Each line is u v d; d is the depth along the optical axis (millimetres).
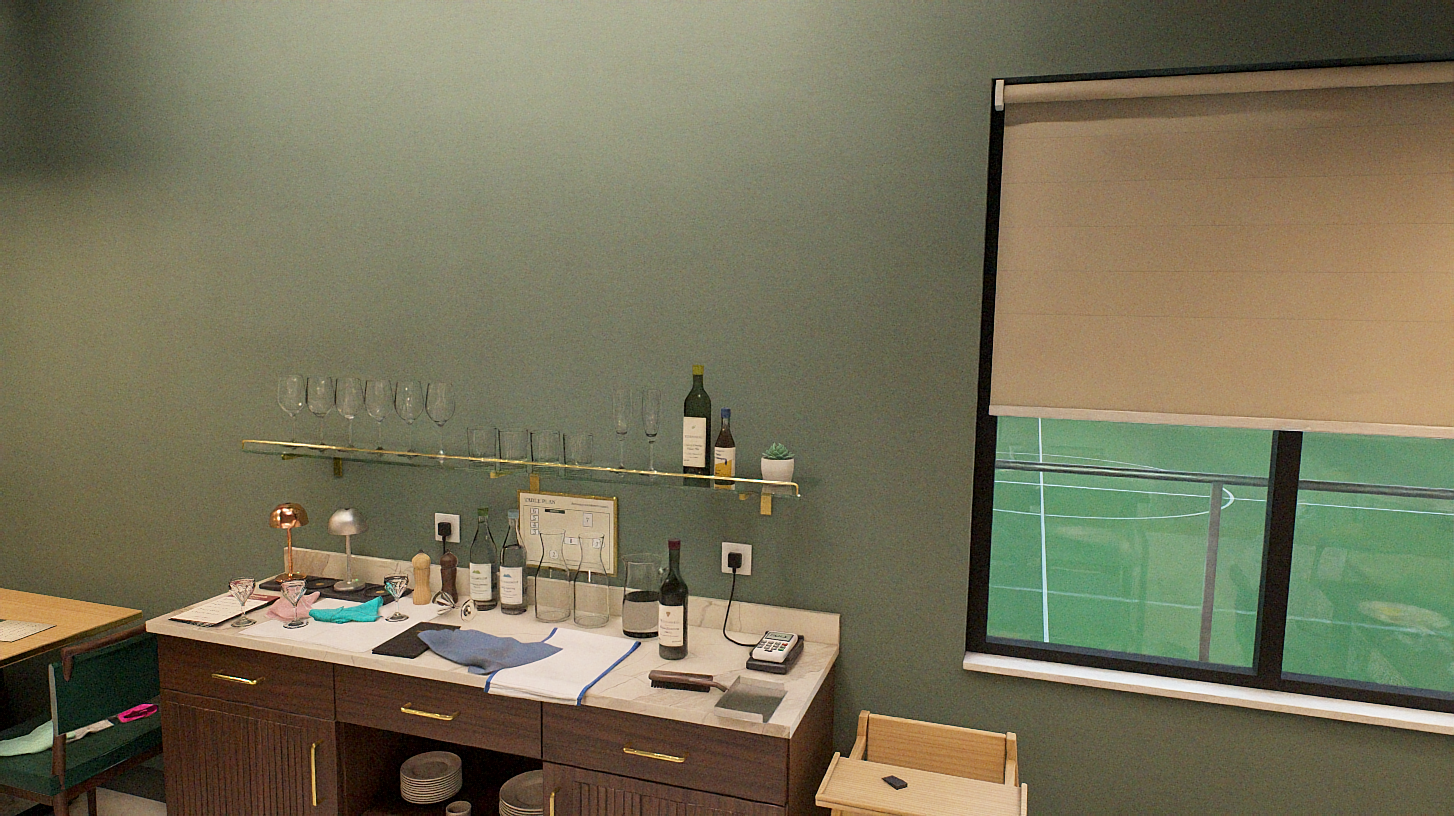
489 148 2632
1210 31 2043
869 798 1991
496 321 2685
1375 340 2039
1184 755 2220
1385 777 2091
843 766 2127
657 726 2094
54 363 3260
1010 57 2177
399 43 2688
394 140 2728
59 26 3087
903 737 2279
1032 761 2335
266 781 2480
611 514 2620
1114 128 2163
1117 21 2098
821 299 2379
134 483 3201
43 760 2662
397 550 2881
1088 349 2226
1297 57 1997
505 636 2465
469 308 2708
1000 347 2289
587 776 2166
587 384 2614
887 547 2394
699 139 2435
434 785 2528
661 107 2459
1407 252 2006
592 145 2532
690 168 2452
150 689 2767
